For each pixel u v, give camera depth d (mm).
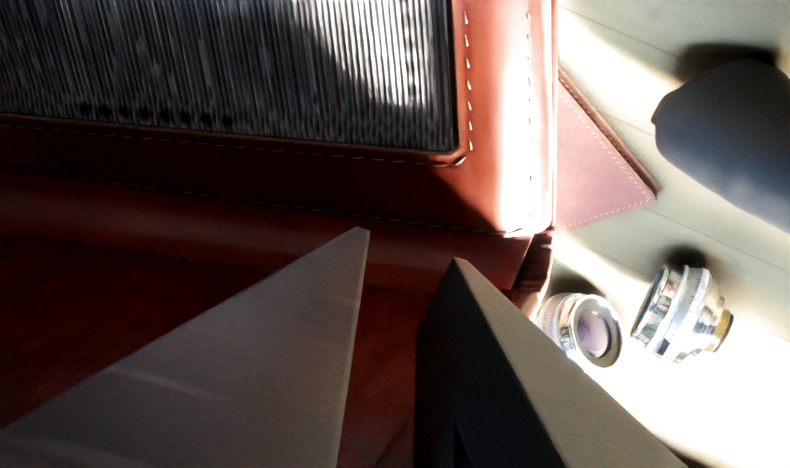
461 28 139
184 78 159
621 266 605
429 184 153
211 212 169
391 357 132
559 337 605
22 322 141
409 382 126
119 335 137
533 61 141
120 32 158
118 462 60
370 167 155
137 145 166
